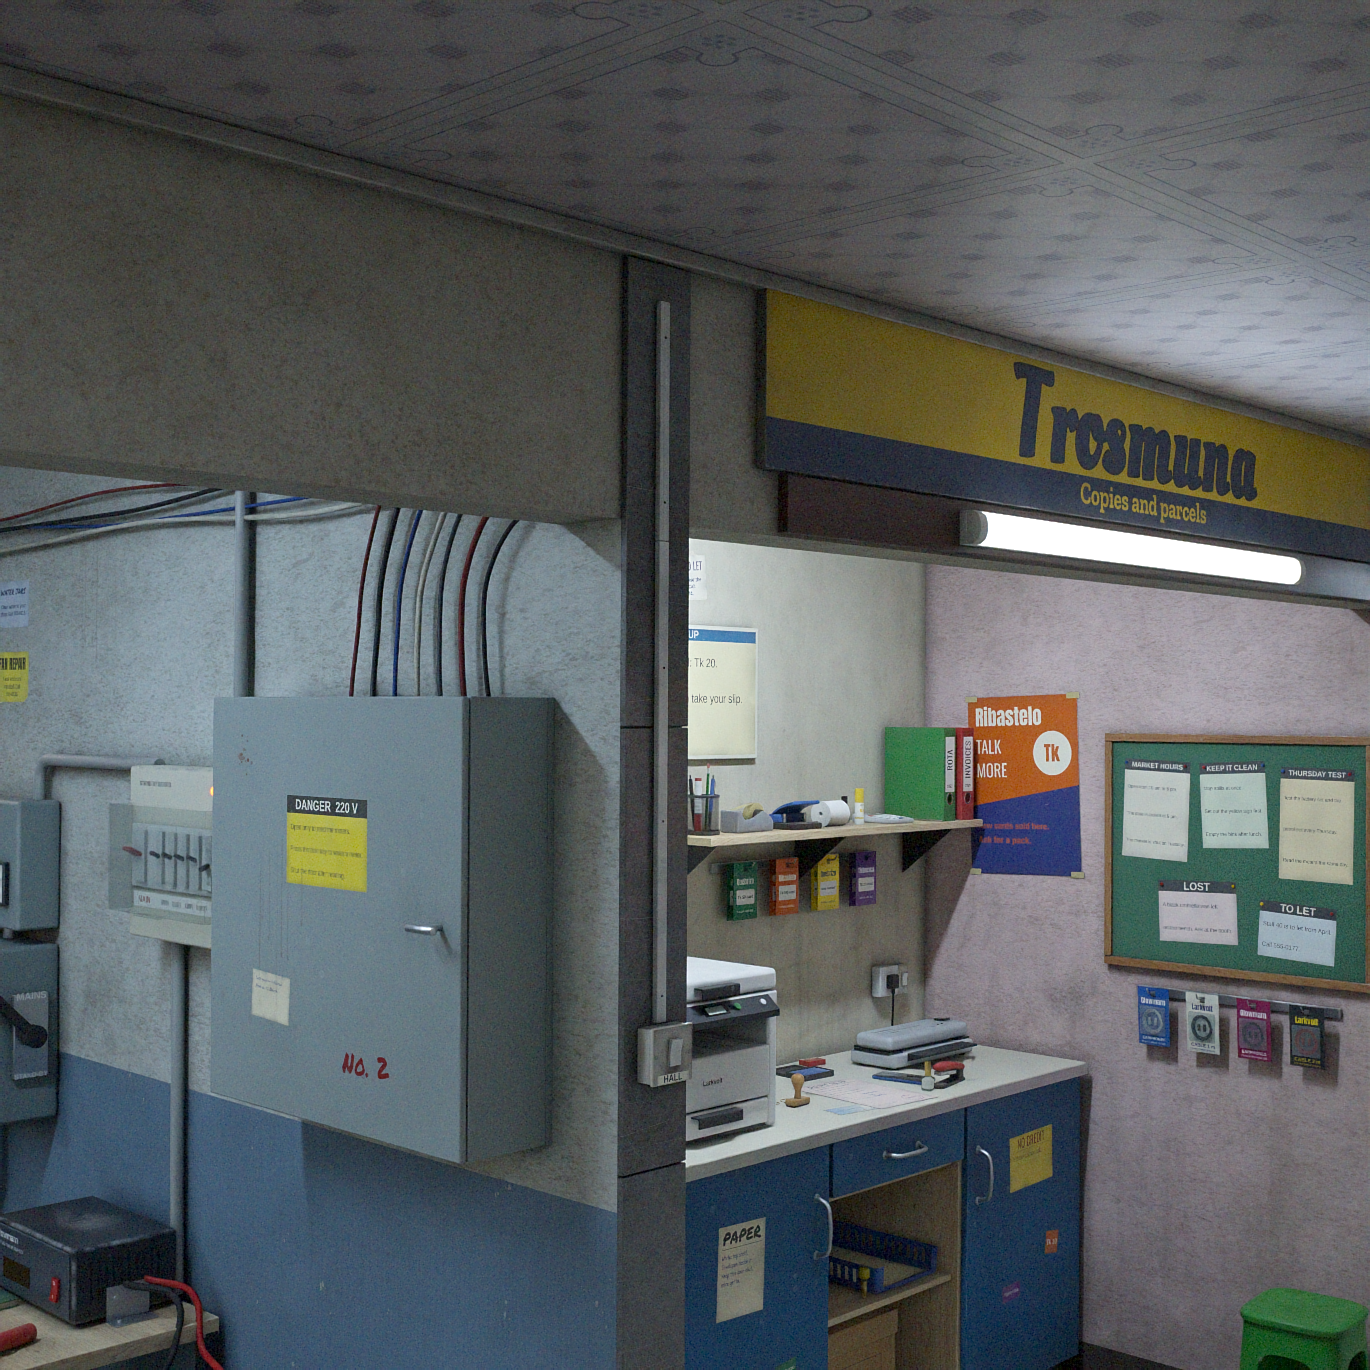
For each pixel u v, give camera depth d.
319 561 2.880
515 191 2.187
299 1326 2.887
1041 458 3.099
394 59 1.742
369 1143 2.762
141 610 3.273
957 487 2.917
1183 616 4.658
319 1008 2.578
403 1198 2.700
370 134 1.971
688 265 2.457
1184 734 4.625
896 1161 4.223
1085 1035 4.840
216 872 2.776
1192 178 2.113
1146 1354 4.693
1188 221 2.299
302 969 2.609
